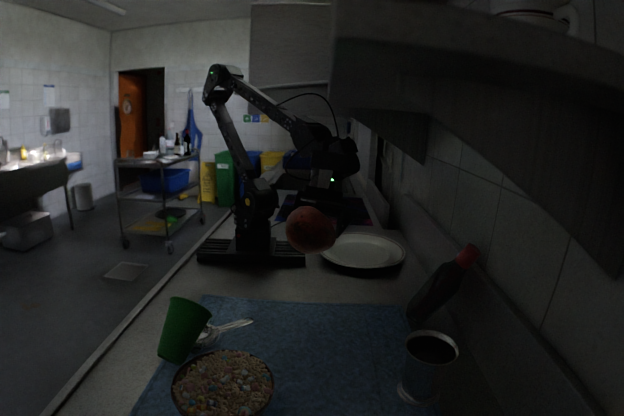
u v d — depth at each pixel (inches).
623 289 9.15
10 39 93.99
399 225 47.68
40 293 74.88
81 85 151.00
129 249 112.44
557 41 5.09
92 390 15.35
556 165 8.69
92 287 83.46
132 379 17.08
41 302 70.89
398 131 38.41
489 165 22.32
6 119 101.58
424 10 5.17
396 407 16.45
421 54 5.87
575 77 5.32
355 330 24.07
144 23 162.04
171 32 168.72
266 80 62.78
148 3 130.07
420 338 18.04
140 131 226.75
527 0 8.37
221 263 34.77
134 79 208.98
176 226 118.83
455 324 24.74
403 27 5.28
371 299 28.91
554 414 10.78
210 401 13.51
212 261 34.70
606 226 9.12
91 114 164.09
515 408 14.05
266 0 138.66
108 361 18.15
